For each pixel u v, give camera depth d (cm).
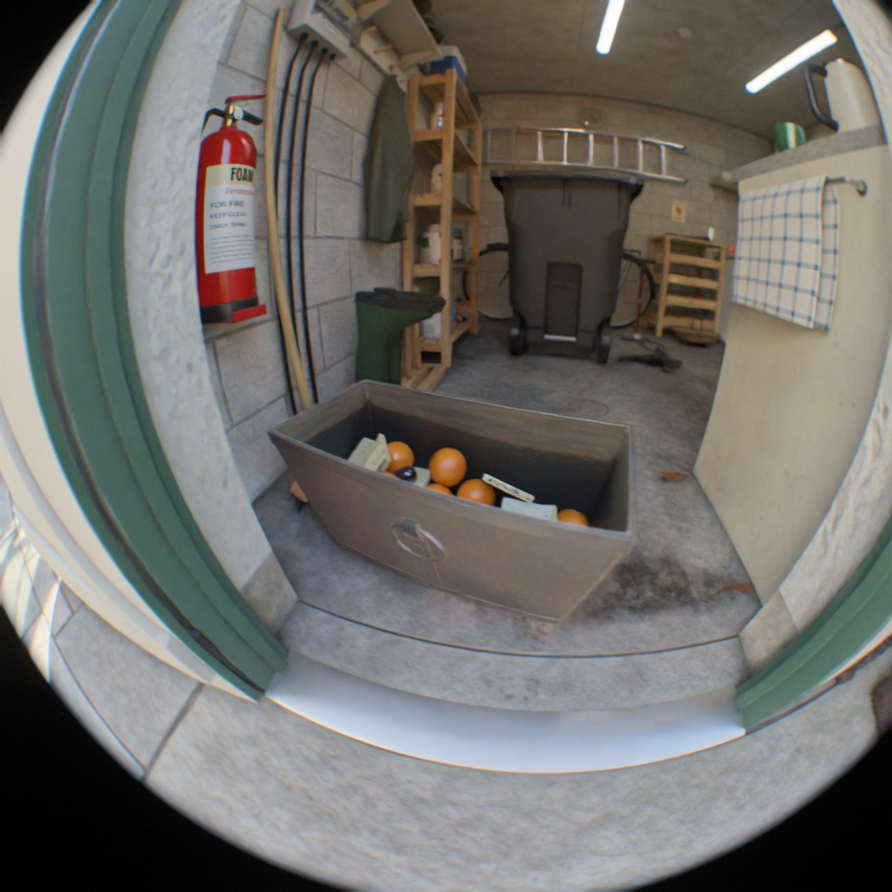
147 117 14.9
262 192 67.2
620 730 26.4
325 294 105.4
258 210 67.6
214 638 23.1
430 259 175.3
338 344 116.9
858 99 17.1
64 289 10.3
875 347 26.5
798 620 24.7
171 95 16.5
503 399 145.5
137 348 22.4
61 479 9.9
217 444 35.2
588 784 18.1
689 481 87.0
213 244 43.9
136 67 7.8
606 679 36.5
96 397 14.9
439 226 169.6
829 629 15.3
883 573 11.2
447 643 45.1
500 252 315.3
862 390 29.3
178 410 28.7
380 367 118.2
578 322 189.4
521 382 165.2
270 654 31.3
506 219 179.1
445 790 18.4
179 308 28.0
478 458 69.8
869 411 27.3
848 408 32.4
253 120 46.8
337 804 12.0
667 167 261.5
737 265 61.5
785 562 40.0
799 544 37.8
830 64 18.4
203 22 13.5
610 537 33.4
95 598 13.2
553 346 207.6
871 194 21.7
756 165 53.7
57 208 7.2
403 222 133.0
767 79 120.7
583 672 38.5
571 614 50.6
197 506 30.2
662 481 88.4
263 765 13.9
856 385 30.9
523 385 161.5
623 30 135.0
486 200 300.8
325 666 36.4
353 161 107.3
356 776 18.2
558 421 62.9
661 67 170.2
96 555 12.8
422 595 54.8
